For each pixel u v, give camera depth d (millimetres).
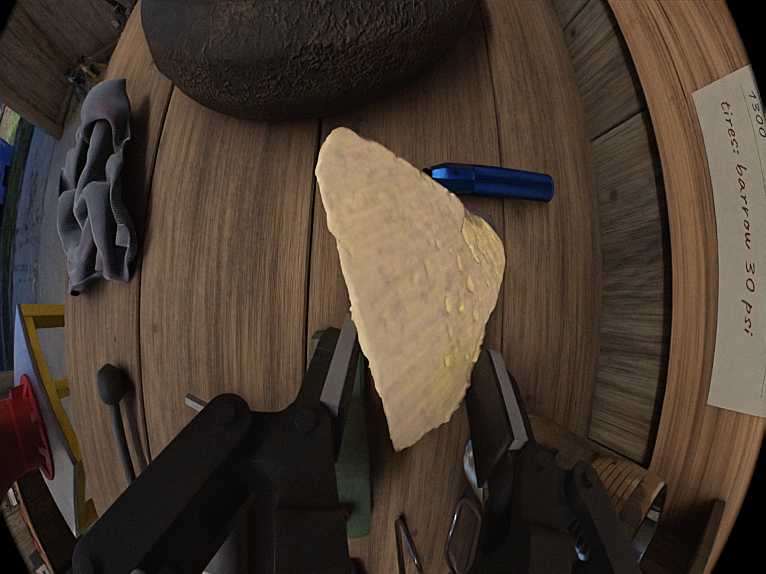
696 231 85
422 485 184
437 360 86
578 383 208
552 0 243
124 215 144
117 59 165
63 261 859
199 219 176
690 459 58
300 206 185
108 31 776
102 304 157
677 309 108
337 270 186
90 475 136
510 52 219
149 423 159
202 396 169
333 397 63
